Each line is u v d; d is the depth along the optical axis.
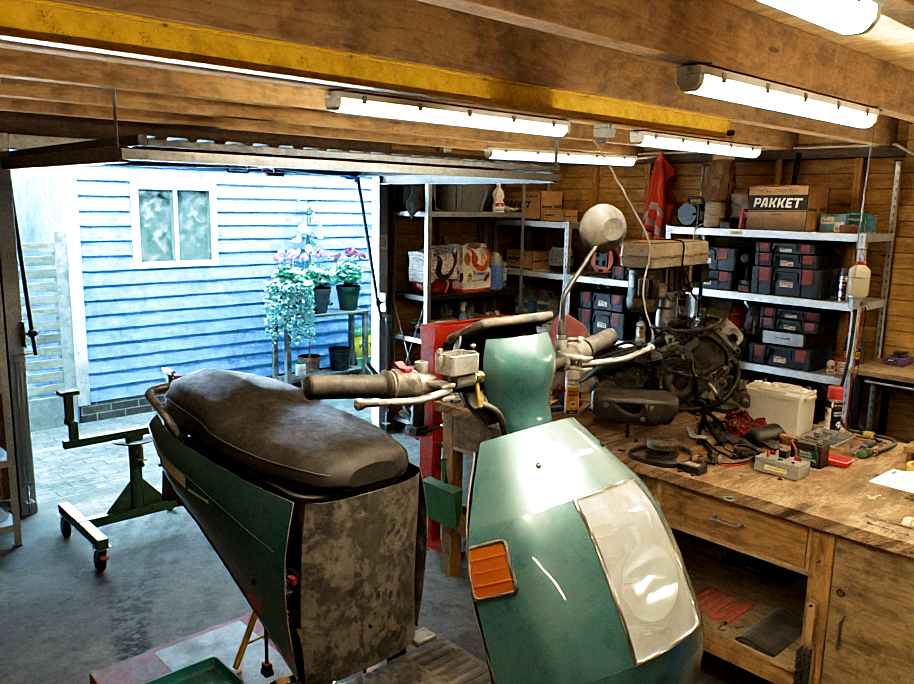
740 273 5.128
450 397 1.117
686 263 3.918
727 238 5.584
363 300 7.846
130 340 6.313
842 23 1.324
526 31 2.466
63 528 4.087
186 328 6.627
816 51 2.534
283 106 3.271
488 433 3.448
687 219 5.275
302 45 1.957
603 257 5.878
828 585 2.404
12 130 4.099
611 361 1.349
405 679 1.596
